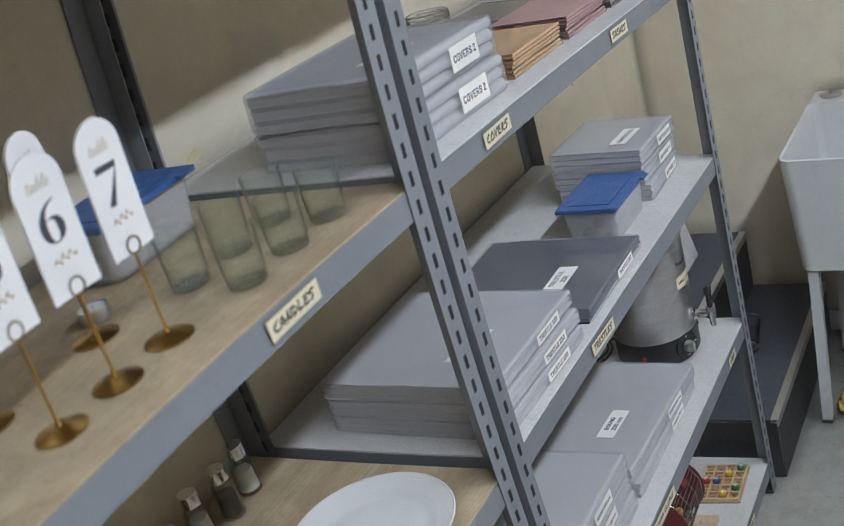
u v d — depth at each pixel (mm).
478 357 1454
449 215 1377
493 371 1482
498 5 2238
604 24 1947
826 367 3165
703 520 2738
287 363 1737
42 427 862
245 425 1592
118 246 927
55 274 850
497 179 2505
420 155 1318
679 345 2564
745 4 3272
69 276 865
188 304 1067
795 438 3161
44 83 1224
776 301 3567
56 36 1240
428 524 1402
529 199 2464
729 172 3556
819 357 3153
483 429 1447
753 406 2901
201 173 1512
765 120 3444
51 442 828
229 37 1594
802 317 3448
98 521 784
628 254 2054
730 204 3611
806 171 2844
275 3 1707
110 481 801
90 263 889
